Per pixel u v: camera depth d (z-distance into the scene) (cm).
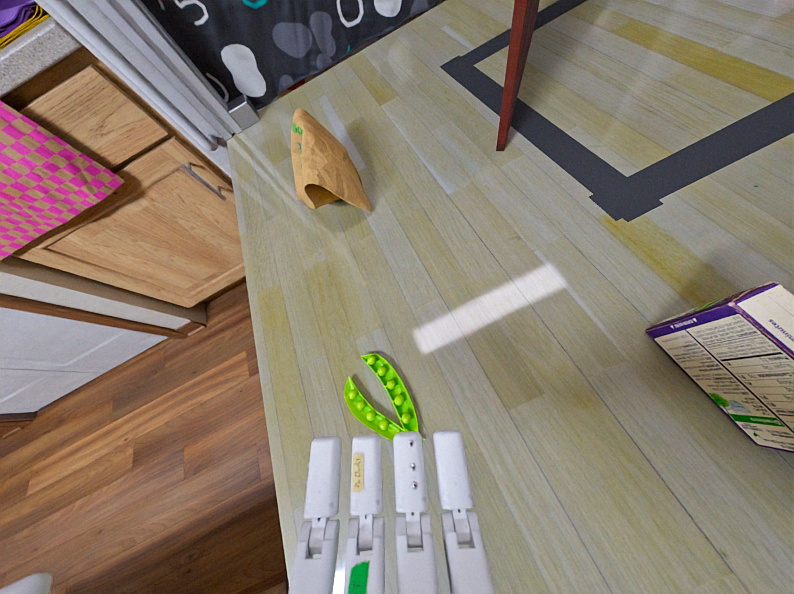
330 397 24.7
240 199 41.1
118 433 117.1
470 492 10.9
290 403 25.5
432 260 27.6
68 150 58.4
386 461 21.4
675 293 20.6
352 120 41.5
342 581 19.1
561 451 18.7
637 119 27.7
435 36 44.7
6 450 131.3
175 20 38.9
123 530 98.8
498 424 20.3
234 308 128.2
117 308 98.9
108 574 93.9
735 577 14.6
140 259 89.7
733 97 25.8
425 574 9.3
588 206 25.4
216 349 121.1
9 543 109.8
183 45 41.6
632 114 28.1
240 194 41.7
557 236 25.0
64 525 106.3
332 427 23.6
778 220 20.7
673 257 21.6
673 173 24.4
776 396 13.8
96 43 39.3
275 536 84.5
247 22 42.4
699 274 20.7
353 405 23.6
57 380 122.5
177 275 101.6
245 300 128.3
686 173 24.1
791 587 14.0
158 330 116.0
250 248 36.0
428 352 23.9
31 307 82.8
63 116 55.6
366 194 34.1
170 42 38.7
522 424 19.9
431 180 32.1
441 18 46.5
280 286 31.8
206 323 129.2
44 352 105.9
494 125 32.9
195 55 42.9
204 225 89.1
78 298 88.8
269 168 42.4
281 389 26.4
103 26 41.6
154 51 37.4
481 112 34.4
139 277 96.0
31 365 108.4
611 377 19.6
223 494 94.2
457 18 45.1
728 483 16.0
